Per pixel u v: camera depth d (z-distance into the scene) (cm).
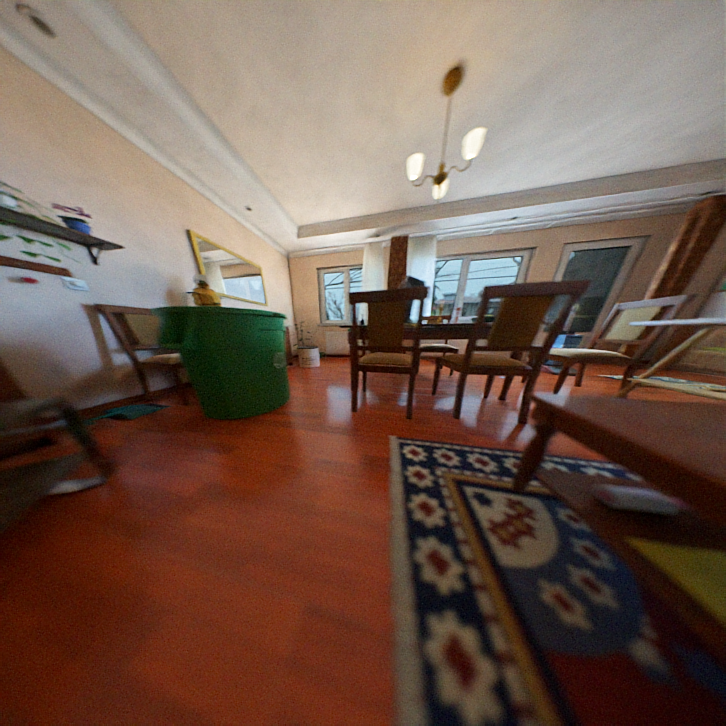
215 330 85.2
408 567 38.3
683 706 24.1
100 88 103.0
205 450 78.9
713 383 166.8
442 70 105.0
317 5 83.7
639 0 83.3
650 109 124.8
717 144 149.0
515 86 112.3
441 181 124.5
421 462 69.4
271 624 31.6
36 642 30.0
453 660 27.5
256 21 87.9
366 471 66.0
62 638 30.4
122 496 56.9
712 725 22.9
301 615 32.5
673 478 26.0
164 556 41.4
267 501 54.7
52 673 27.2
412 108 122.8
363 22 88.5
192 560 40.6
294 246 294.0
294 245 290.7
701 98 119.1
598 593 34.5
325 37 92.8
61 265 101.9
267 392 111.3
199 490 58.7
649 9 85.7
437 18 87.6
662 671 26.6
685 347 90.9
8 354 89.0
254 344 97.9
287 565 39.6
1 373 69.8
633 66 104.3
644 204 192.5
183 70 103.9
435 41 94.5
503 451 74.8
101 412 118.6
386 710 24.3
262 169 167.3
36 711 24.5
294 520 49.0
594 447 35.8
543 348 85.7
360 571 38.4
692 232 190.5
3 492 45.0
